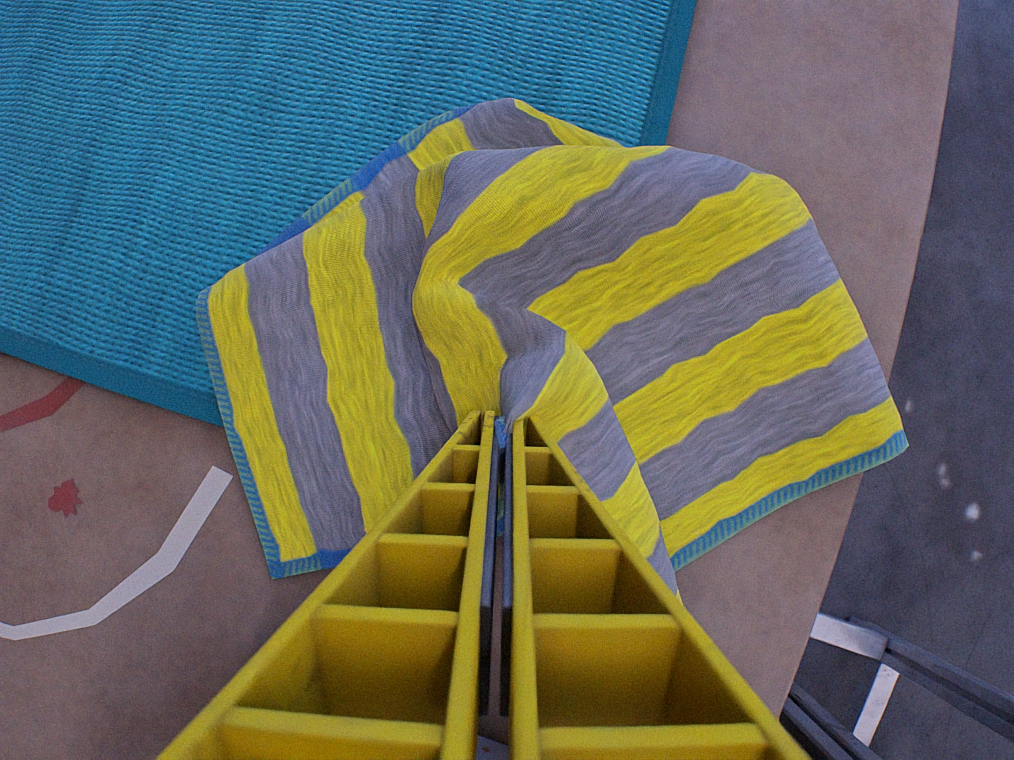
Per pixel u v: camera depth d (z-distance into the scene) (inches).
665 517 4.93
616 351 4.83
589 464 4.29
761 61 5.48
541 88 5.32
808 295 4.58
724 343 4.81
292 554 5.02
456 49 5.39
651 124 5.24
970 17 41.27
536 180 4.30
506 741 4.85
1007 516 36.90
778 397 4.83
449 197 4.32
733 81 5.46
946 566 36.72
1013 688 35.44
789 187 4.74
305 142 5.34
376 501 4.83
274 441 4.97
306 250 4.83
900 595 36.65
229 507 5.16
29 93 5.55
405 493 2.91
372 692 2.10
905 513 37.26
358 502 4.87
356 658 2.06
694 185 4.44
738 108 5.42
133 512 5.18
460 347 4.45
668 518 4.93
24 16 5.69
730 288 4.66
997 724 21.57
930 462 37.58
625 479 4.32
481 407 4.55
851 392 4.64
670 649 2.02
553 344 4.32
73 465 5.25
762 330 4.72
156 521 5.17
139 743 4.93
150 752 4.92
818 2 5.54
